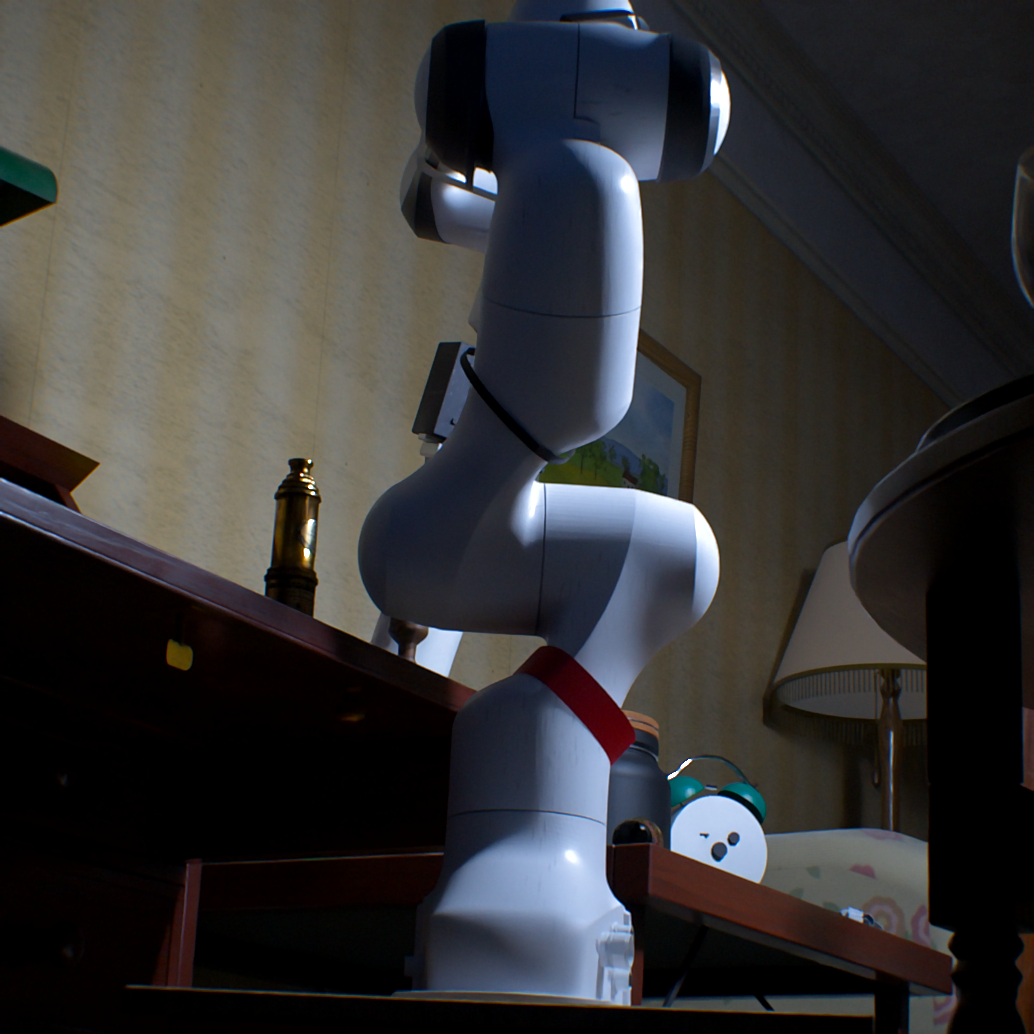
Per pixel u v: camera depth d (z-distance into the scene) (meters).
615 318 1.505
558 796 1.503
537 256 1.482
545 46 1.532
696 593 1.572
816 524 4.460
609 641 1.543
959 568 1.128
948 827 1.127
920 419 5.097
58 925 1.675
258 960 2.575
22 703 1.691
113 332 2.593
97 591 1.378
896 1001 2.445
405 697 1.612
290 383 2.899
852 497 4.655
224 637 1.472
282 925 2.405
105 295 2.587
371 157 3.137
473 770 1.519
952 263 5.281
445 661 2.007
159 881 1.824
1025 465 0.979
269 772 1.813
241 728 1.752
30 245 2.481
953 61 4.438
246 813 1.812
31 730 1.713
